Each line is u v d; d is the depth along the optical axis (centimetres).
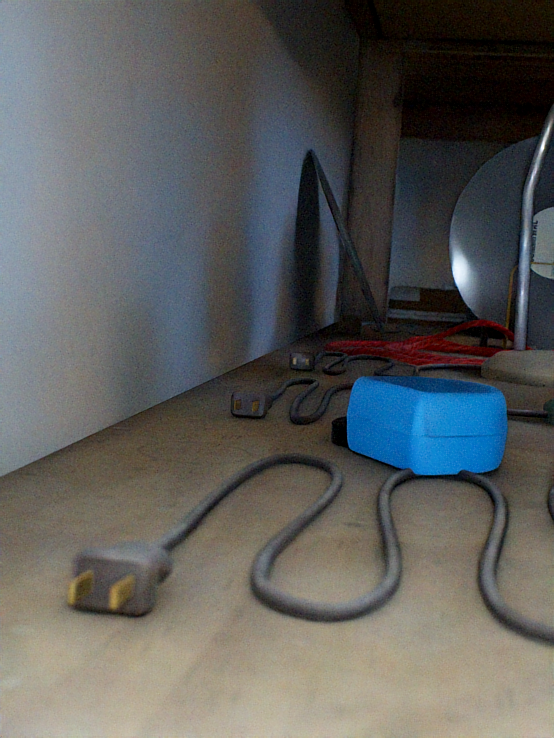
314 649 30.6
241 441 64.2
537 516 49.3
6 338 52.6
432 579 38.3
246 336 116.3
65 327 60.6
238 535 42.6
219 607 33.7
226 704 26.5
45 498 46.7
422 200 268.9
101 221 65.3
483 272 149.4
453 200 267.6
